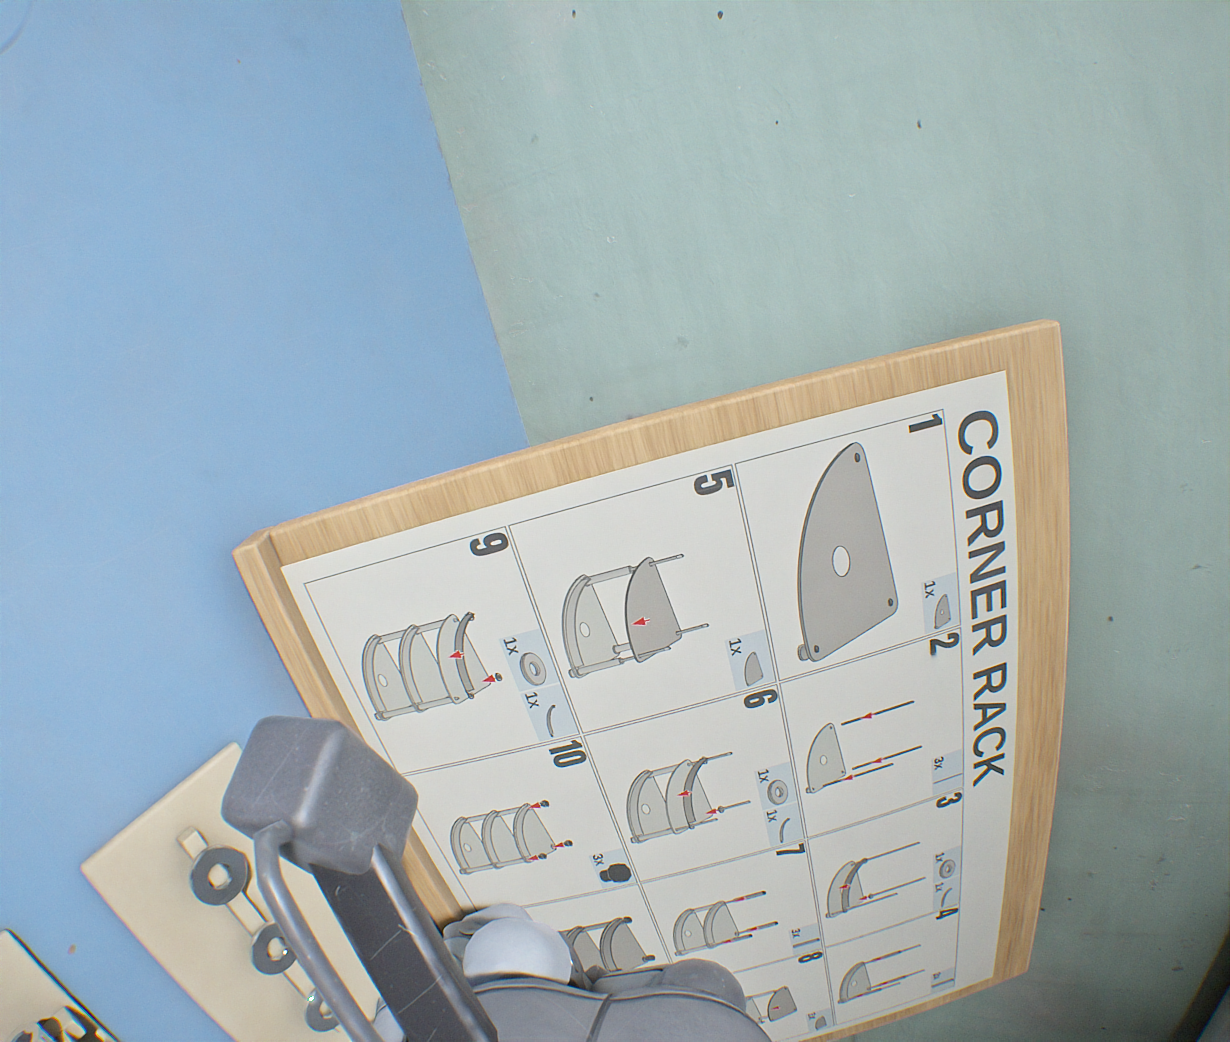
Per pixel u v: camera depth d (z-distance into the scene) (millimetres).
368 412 322
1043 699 314
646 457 256
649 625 280
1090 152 245
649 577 272
